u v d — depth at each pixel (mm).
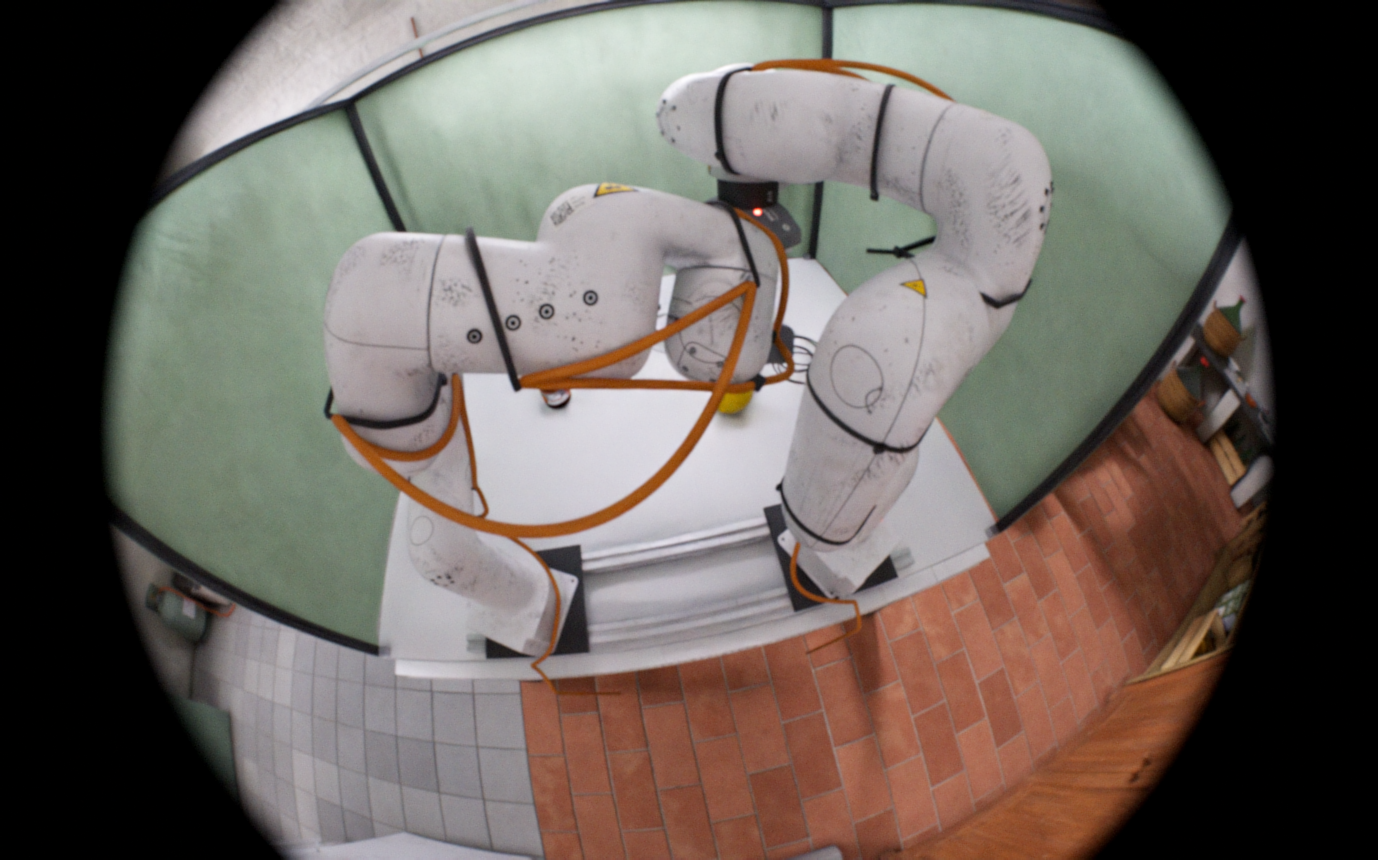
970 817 557
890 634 1075
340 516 529
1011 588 1074
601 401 842
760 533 598
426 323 156
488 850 666
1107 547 1043
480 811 761
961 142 134
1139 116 130
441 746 898
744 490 682
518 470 747
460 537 345
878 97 161
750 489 682
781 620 540
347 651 1084
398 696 997
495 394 892
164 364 177
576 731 971
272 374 401
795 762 868
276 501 378
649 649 529
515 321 176
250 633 1041
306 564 414
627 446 762
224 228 255
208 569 217
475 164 751
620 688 1061
